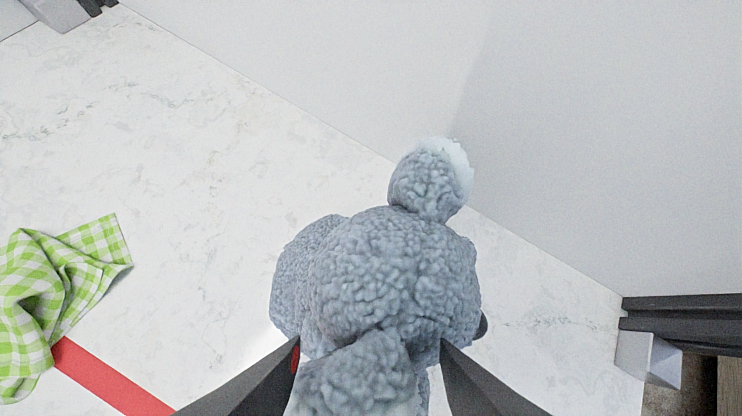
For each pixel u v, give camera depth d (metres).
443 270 0.113
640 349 0.280
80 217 0.266
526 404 0.072
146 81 0.329
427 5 0.173
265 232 0.288
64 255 0.240
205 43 0.338
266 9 0.243
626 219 0.231
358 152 0.341
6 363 0.210
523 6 0.149
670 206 0.201
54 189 0.271
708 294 0.252
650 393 1.123
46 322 0.222
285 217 0.297
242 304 0.261
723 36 0.121
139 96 0.321
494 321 0.294
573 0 0.137
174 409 0.226
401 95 0.245
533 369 0.283
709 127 0.151
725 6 0.114
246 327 0.255
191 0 0.285
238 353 0.247
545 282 0.319
